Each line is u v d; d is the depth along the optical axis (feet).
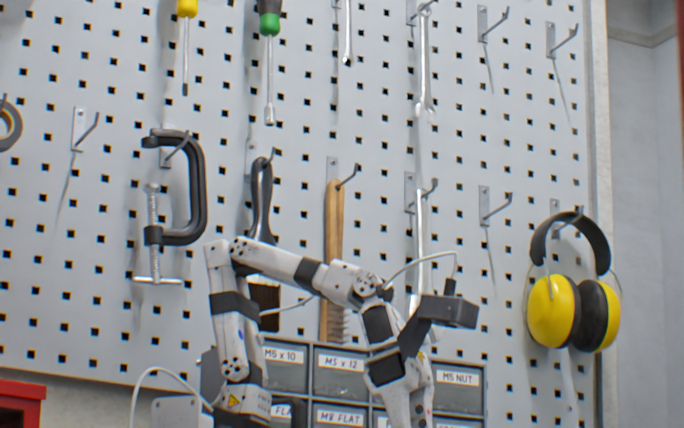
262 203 7.041
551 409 7.523
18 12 6.969
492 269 7.639
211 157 7.164
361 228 7.391
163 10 7.303
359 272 5.388
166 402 5.223
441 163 7.710
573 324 7.435
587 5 8.507
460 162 7.838
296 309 7.100
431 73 7.859
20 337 6.479
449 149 7.758
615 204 18.005
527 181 7.903
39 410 5.457
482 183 7.778
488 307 7.557
